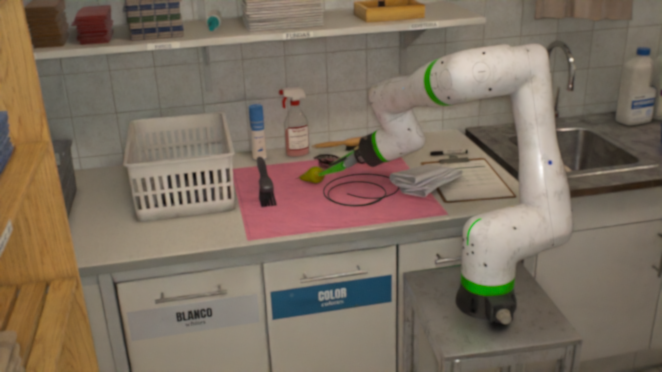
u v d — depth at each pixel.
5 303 1.663
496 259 1.675
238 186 2.292
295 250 2.003
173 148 2.417
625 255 2.388
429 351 2.253
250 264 1.996
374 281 2.100
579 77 2.784
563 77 2.769
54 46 2.068
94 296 1.931
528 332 1.684
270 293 2.039
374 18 2.239
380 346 2.202
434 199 2.152
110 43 2.088
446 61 1.668
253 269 1.997
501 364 1.649
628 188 2.229
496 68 1.640
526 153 1.747
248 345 2.096
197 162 2.036
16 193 1.342
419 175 2.138
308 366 2.174
